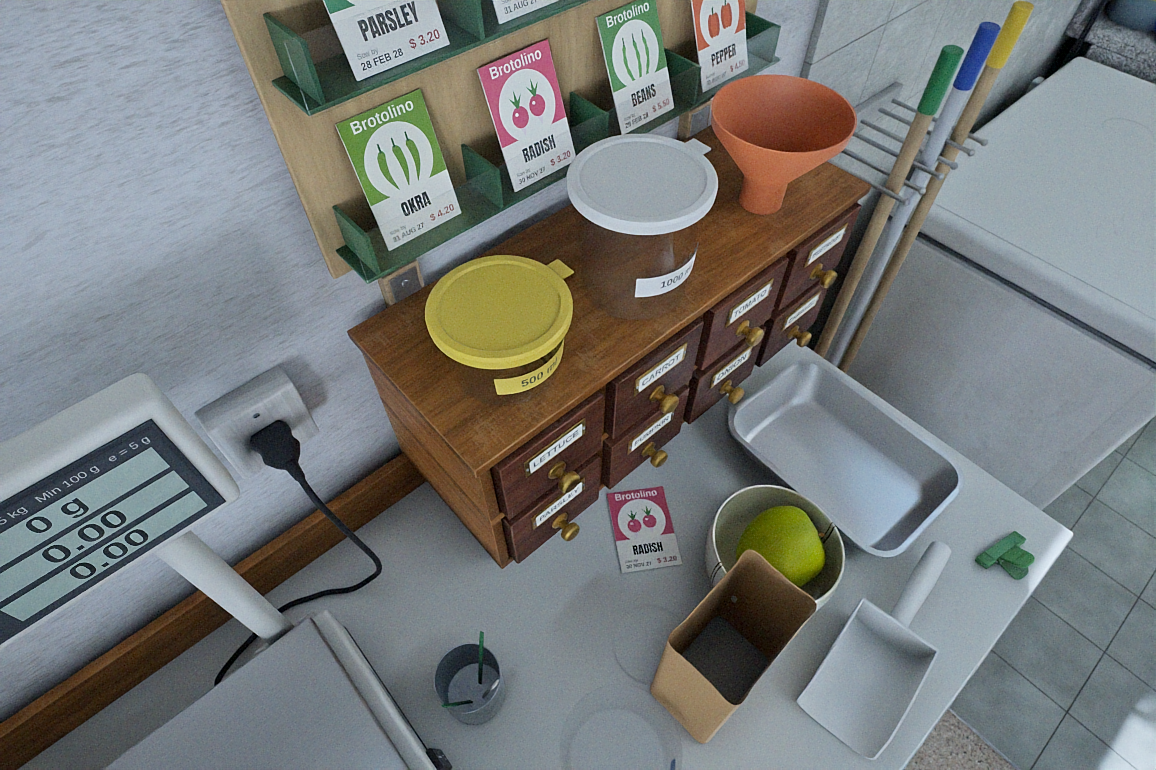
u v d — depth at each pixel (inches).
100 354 20.12
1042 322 48.44
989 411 56.01
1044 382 50.83
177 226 19.36
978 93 40.28
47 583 16.72
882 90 45.24
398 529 33.33
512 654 29.68
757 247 28.04
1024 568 31.69
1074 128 56.97
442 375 24.07
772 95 28.54
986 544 32.61
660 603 31.01
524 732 27.79
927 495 33.73
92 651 27.54
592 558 32.35
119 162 17.33
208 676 29.20
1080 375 48.40
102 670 26.88
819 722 27.84
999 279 49.38
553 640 30.04
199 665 29.47
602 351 24.69
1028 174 53.11
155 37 16.21
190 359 22.34
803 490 32.05
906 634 28.36
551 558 32.36
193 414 23.78
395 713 24.83
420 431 26.19
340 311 25.50
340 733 23.59
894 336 59.38
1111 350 45.87
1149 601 66.09
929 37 45.18
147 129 17.31
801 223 28.95
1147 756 57.91
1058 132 56.61
